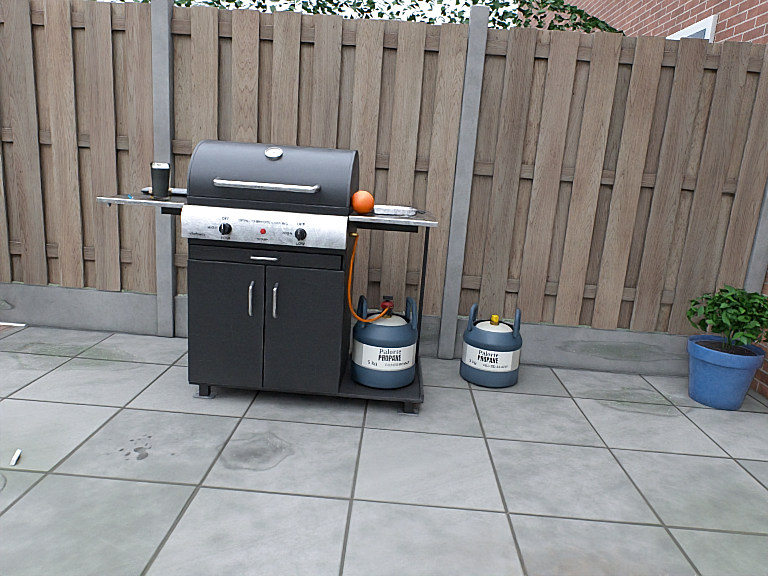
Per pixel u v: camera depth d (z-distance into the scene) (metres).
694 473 2.146
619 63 2.875
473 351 2.837
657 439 2.404
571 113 2.938
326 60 2.899
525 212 3.062
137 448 2.044
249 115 2.975
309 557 1.550
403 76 2.900
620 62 2.856
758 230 2.984
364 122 2.959
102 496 1.752
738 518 1.875
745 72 2.829
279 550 1.569
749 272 3.034
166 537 1.592
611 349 3.185
